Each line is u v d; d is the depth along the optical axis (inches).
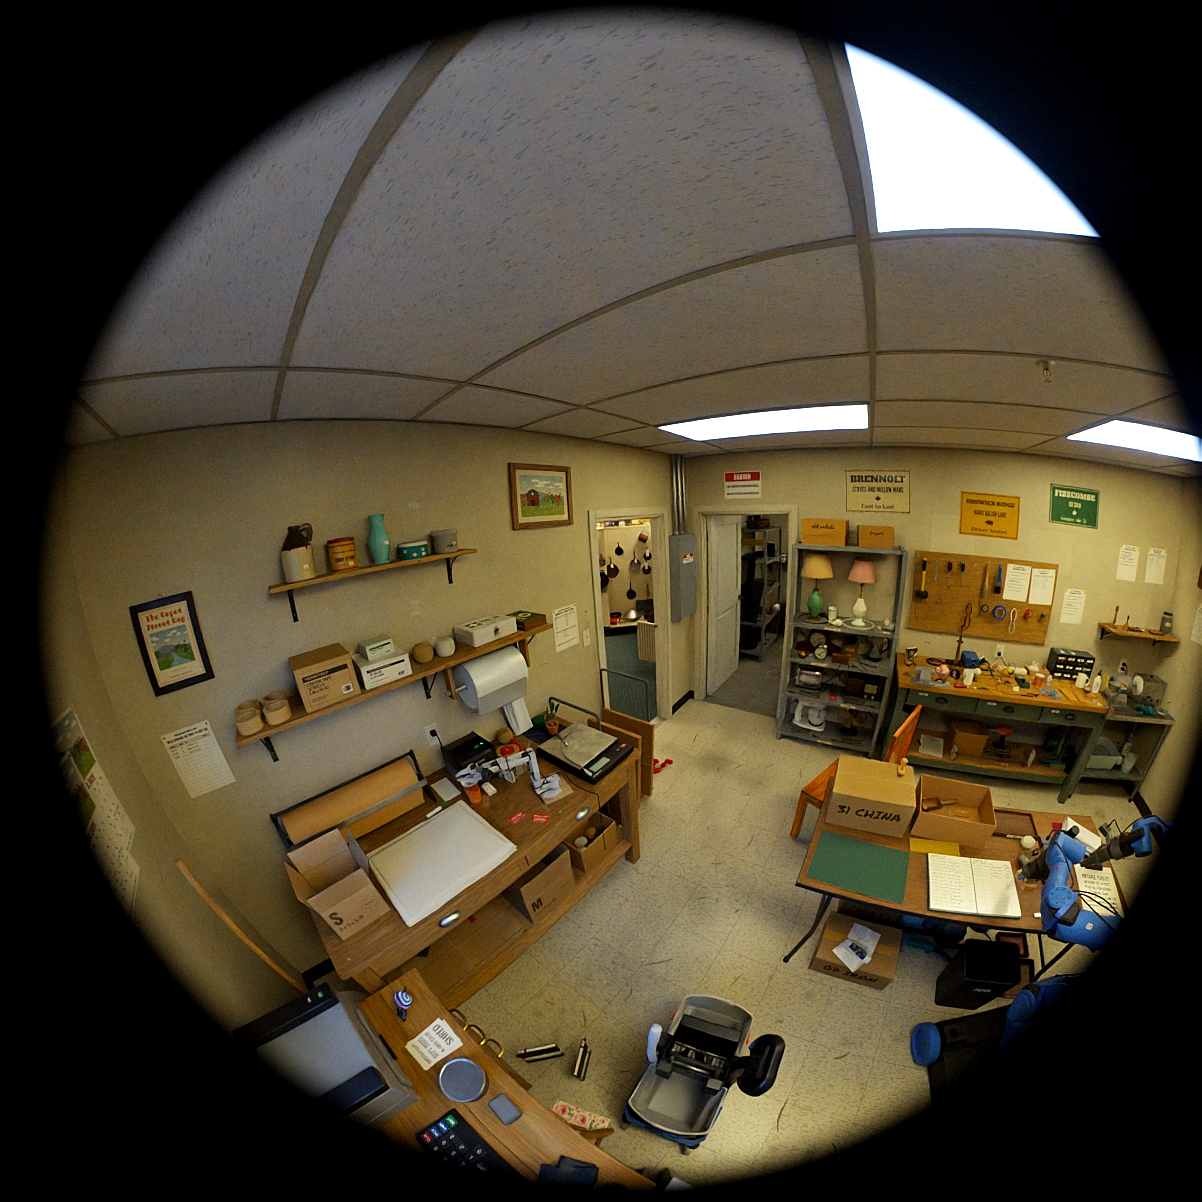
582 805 57.57
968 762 79.21
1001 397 36.32
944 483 85.50
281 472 39.04
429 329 27.34
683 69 5.64
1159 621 42.15
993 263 12.45
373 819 46.04
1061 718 56.72
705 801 98.07
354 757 51.40
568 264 21.23
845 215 13.63
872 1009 32.89
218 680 33.28
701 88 6.60
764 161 10.73
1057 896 14.33
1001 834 36.05
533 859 50.24
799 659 113.69
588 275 22.98
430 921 33.48
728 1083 22.60
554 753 68.00
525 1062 31.25
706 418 73.09
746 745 122.61
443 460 61.58
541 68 5.35
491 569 73.55
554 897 58.51
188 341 13.19
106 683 18.51
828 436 88.16
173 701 27.17
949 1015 25.05
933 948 38.65
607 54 4.94
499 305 25.83
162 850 18.22
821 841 47.93
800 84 5.42
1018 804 64.03
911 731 65.30
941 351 28.62
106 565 18.71
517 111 7.50
